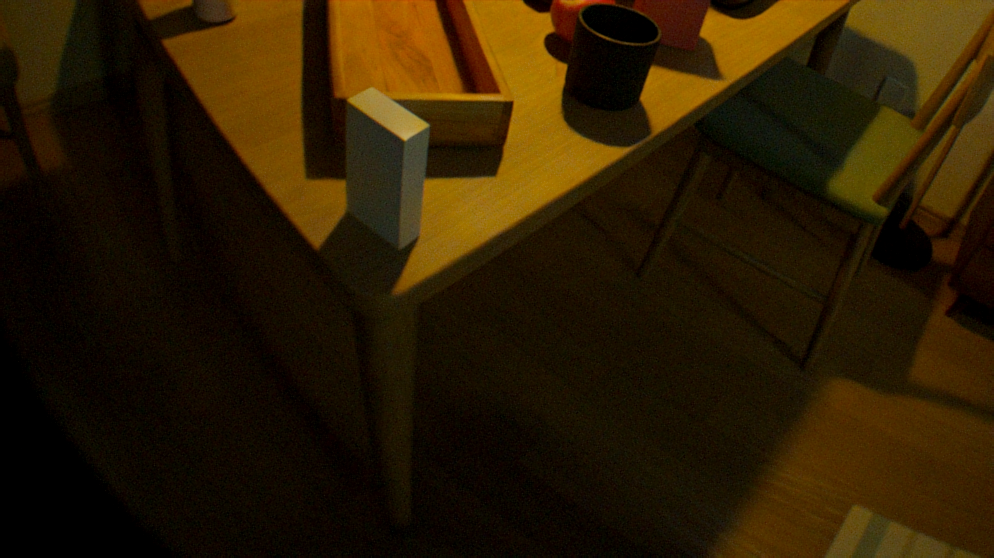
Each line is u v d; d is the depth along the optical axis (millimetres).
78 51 1130
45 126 1046
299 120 509
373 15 677
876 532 884
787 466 1016
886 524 902
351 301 389
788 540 859
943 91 1361
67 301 742
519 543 756
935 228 1832
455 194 500
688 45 839
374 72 589
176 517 533
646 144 650
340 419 851
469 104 533
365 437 840
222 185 1197
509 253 1351
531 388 1054
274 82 539
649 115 688
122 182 1056
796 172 1158
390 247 428
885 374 1279
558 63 729
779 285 1485
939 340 1406
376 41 635
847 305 1468
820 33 1573
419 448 861
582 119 648
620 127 654
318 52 604
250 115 489
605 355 1176
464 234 465
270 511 635
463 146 556
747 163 1223
